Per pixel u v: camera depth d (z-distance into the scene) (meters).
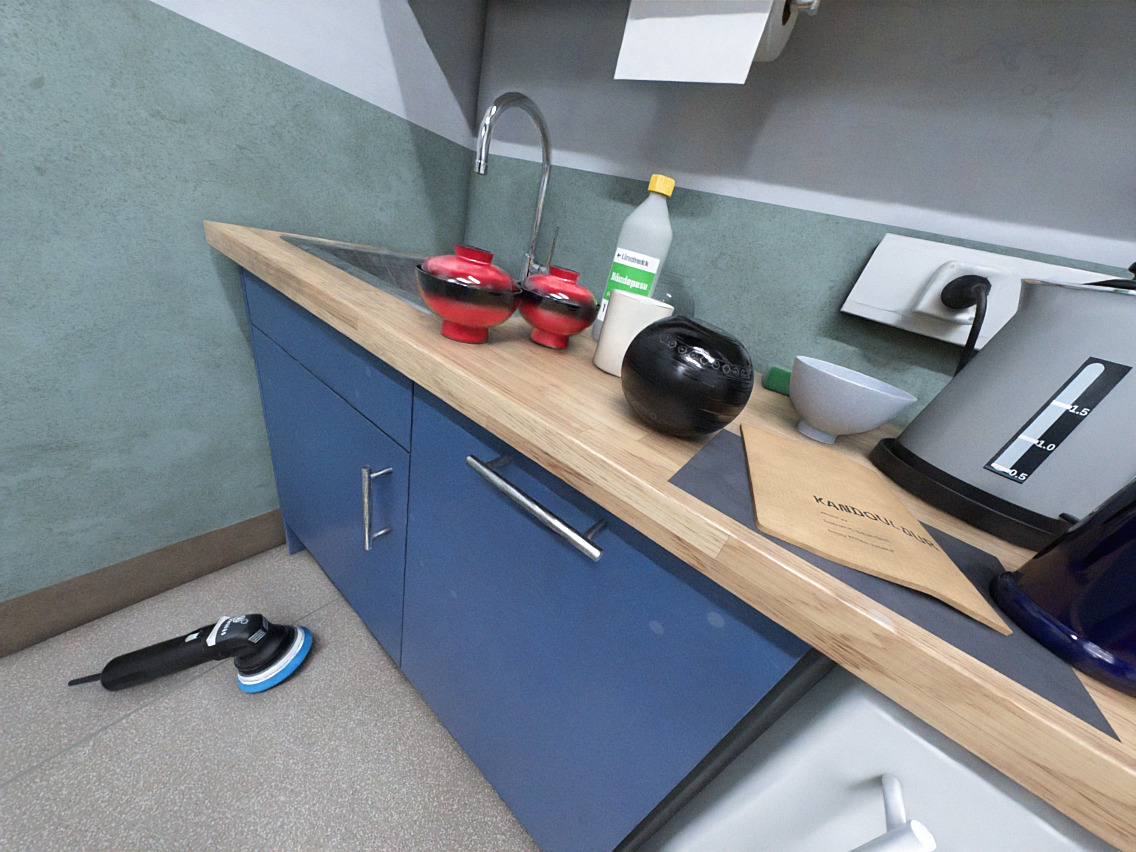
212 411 0.834
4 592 0.706
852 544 0.243
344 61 0.736
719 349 0.286
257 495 1.002
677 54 0.545
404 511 0.574
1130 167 0.448
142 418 0.747
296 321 0.628
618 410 0.362
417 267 0.398
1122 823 0.157
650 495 0.255
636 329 0.427
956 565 0.265
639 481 0.258
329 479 0.734
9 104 0.494
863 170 0.585
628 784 0.420
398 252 0.927
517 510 0.409
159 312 0.697
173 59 0.579
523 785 0.581
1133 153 0.444
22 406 0.621
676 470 0.283
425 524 0.545
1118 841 0.160
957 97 0.511
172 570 0.921
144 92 0.573
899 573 0.223
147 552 0.861
